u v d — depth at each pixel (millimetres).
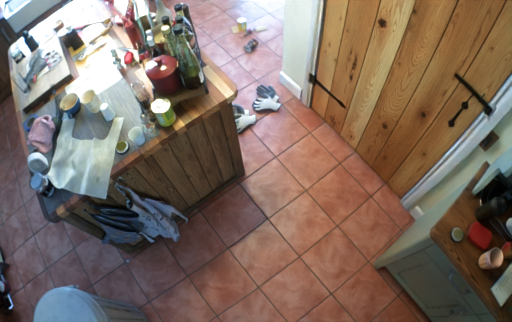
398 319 1704
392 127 1702
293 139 2294
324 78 1998
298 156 2233
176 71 1219
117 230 1461
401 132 1655
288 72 2349
